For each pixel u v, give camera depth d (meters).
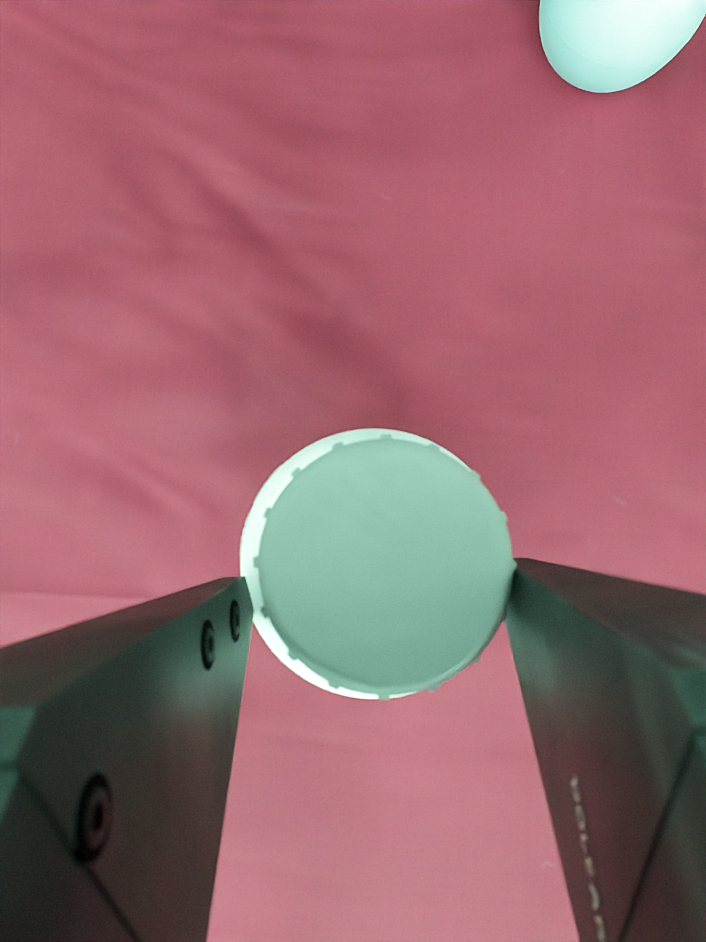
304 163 0.271
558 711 0.102
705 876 0.055
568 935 0.244
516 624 0.133
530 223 0.270
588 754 0.087
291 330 0.264
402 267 0.267
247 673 0.251
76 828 0.067
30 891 0.059
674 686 0.058
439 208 0.270
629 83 0.258
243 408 0.261
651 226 0.270
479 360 0.264
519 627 0.130
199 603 0.115
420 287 0.266
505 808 0.248
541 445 0.261
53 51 0.273
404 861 0.245
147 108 0.272
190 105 0.272
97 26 0.275
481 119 0.274
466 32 0.277
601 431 0.262
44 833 0.062
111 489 0.257
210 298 0.265
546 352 0.265
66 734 0.066
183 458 0.258
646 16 0.227
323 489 0.127
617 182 0.272
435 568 0.126
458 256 0.268
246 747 0.248
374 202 0.269
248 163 0.270
